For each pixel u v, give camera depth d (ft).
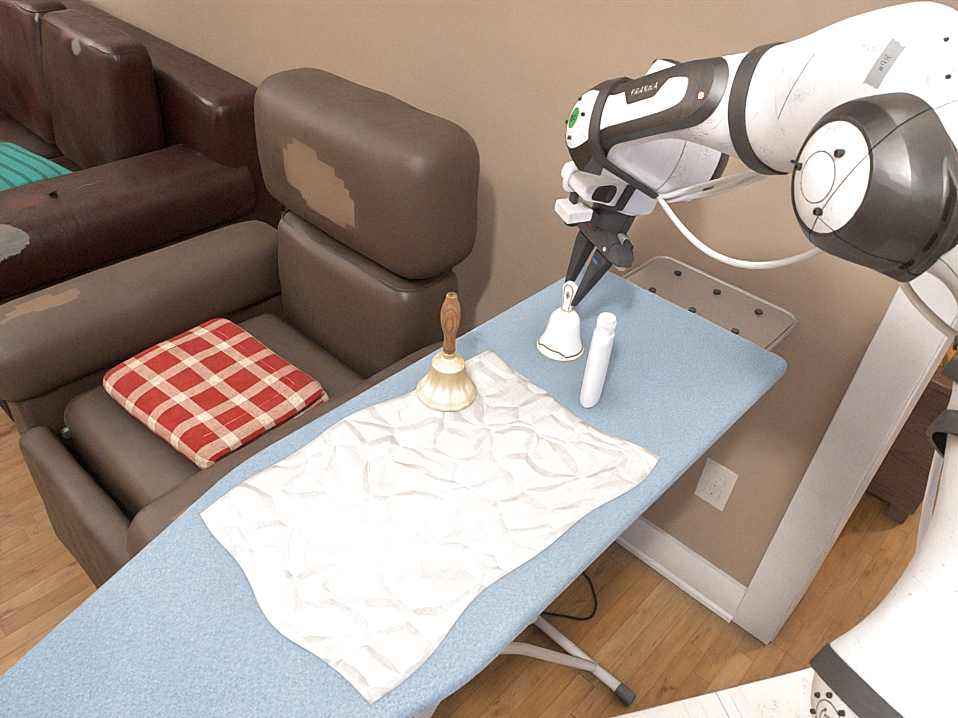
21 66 7.875
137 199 6.395
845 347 4.313
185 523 2.664
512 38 5.036
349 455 2.971
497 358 3.524
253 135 6.958
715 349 3.706
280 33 6.801
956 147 1.364
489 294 6.294
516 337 3.673
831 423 4.512
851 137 1.433
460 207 4.656
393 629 2.388
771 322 4.093
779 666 5.541
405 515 2.755
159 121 7.199
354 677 2.254
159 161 6.898
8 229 5.791
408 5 5.567
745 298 4.269
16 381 4.881
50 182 6.423
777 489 5.066
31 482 6.403
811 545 4.990
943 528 1.417
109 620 2.351
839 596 6.070
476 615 2.452
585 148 2.614
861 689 1.340
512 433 3.134
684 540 5.897
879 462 4.841
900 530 6.675
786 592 5.312
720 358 3.650
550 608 5.791
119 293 5.278
